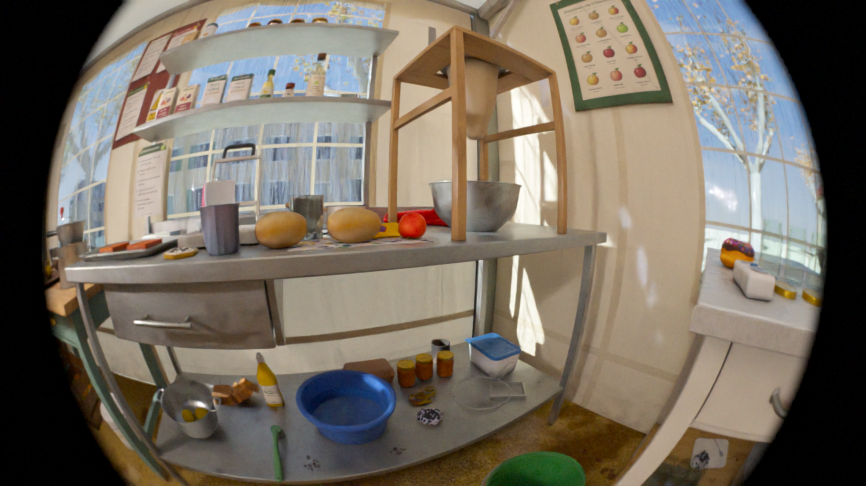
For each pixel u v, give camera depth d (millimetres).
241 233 439
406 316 1399
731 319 98
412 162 1319
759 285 84
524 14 1110
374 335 1325
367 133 1023
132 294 214
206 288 323
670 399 473
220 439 426
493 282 1577
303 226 436
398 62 1206
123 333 181
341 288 1222
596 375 977
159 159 558
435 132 1354
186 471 246
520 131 822
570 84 1009
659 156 705
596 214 1014
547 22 995
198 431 350
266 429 582
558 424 929
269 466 421
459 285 1529
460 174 534
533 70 664
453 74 513
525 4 1069
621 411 806
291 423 657
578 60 907
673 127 609
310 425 675
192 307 306
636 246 848
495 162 1490
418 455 608
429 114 1326
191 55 451
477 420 775
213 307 331
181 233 698
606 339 957
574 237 704
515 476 555
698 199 567
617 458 574
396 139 822
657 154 711
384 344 1356
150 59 362
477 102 698
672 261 695
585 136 1007
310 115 848
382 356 1357
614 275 941
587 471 575
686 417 128
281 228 403
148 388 527
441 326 1507
